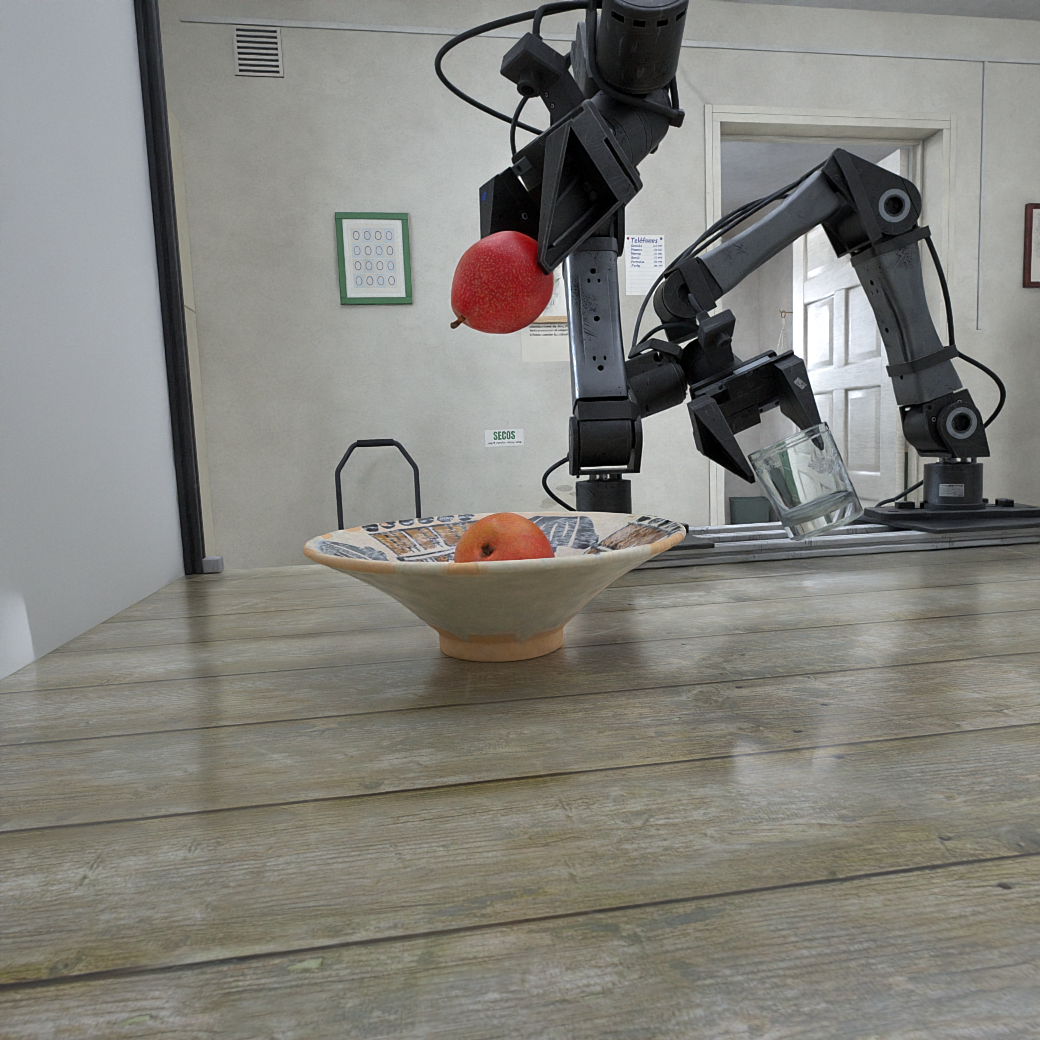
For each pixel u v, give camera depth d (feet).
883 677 1.358
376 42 7.879
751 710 1.224
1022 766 0.989
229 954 0.683
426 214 8.135
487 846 0.847
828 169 2.696
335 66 7.833
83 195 2.092
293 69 7.768
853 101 8.836
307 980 0.645
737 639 1.643
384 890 0.771
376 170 8.003
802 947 0.662
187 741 1.189
